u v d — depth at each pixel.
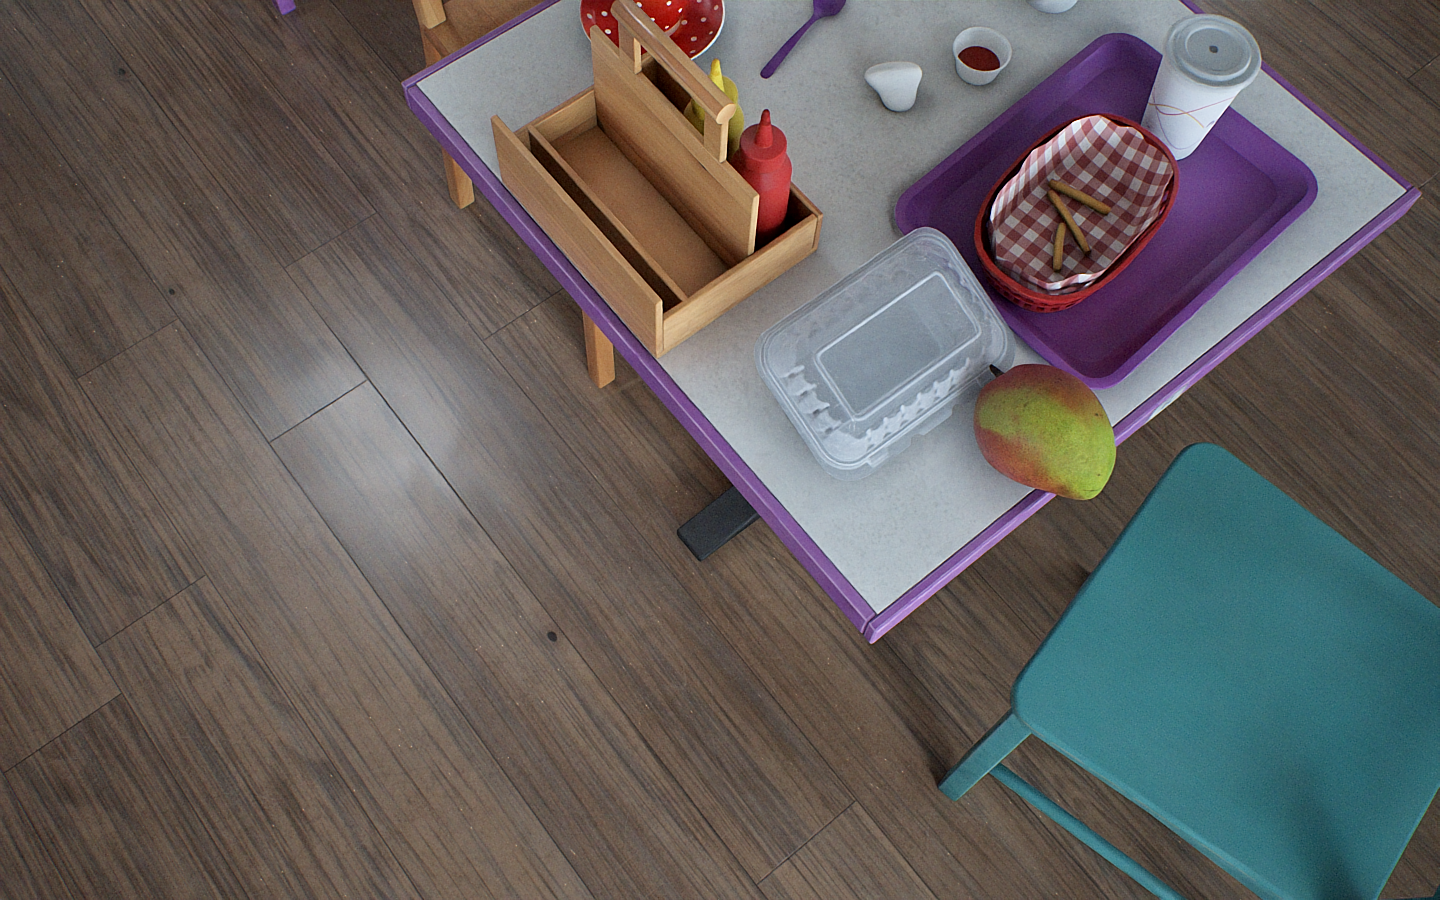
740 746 1.862
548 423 2.066
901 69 1.376
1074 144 1.342
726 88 1.211
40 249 2.176
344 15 2.401
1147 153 1.320
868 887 1.787
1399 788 1.405
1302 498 2.045
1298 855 1.373
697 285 1.296
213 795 1.816
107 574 1.945
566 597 1.948
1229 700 1.440
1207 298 1.293
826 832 1.816
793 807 1.829
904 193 1.336
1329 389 2.127
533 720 1.870
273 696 1.875
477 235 2.209
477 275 2.177
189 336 2.115
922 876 1.795
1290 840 1.379
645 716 1.877
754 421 1.244
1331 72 2.404
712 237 1.293
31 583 1.937
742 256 1.260
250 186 2.239
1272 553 1.514
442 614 1.932
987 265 1.254
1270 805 1.394
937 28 1.452
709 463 2.045
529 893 1.773
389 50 2.370
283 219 2.213
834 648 1.926
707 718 1.878
